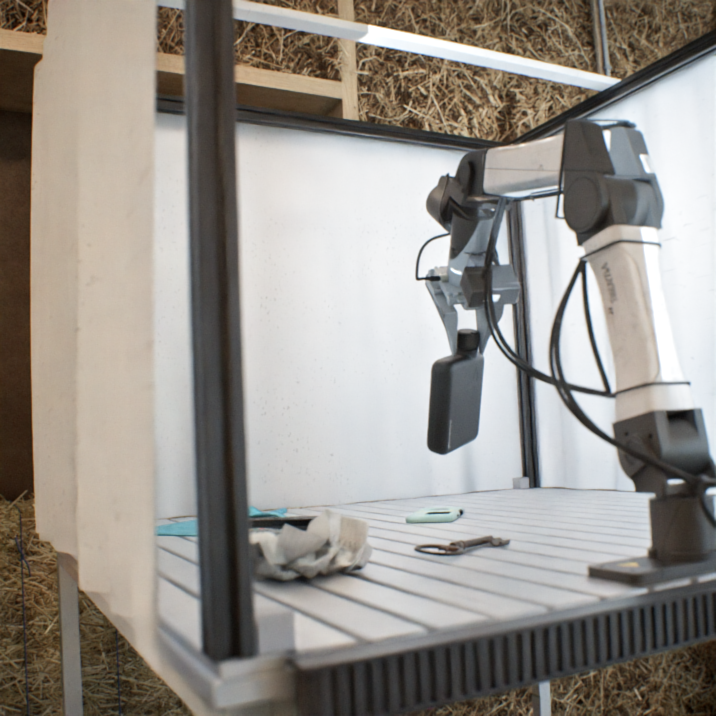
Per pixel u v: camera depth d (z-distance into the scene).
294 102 2.149
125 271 0.706
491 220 1.095
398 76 2.243
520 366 0.954
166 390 1.630
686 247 1.582
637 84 1.619
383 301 1.865
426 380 1.901
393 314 1.865
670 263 1.605
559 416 1.940
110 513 0.706
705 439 0.792
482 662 0.575
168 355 1.642
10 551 1.676
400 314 1.871
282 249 1.775
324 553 0.836
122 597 0.686
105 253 0.806
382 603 0.692
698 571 0.738
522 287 1.995
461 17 2.398
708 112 1.520
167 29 1.917
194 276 0.559
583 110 1.765
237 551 0.535
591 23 2.600
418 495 1.847
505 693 2.223
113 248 0.722
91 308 0.823
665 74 1.576
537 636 0.599
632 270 0.818
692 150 1.568
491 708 2.180
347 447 1.781
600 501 1.511
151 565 0.515
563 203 0.875
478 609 0.649
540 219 1.989
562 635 0.609
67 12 1.030
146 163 0.548
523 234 2.031
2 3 1.810
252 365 1.716
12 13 1.832
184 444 1.647
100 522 0.802
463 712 2.138
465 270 1.065
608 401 1.792
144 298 0.542
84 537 0.812
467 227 1.092
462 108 2.365
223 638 0.525
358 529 0.864
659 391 0.787
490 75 2.408
